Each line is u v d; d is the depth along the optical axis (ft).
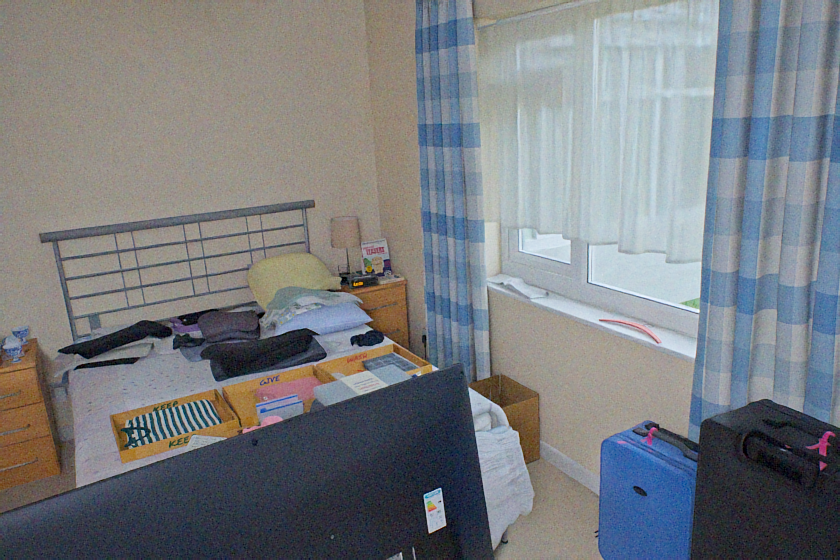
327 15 12.027
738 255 6.056
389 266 12.943
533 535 8.075
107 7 10.221
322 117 12.399
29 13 9.727
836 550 4.832
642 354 7.701
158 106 10.900
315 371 8.688
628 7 7.070
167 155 11.137
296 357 9.191
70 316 10.690
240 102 11.566
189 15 10.843
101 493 4.854
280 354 8.994
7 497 9.597
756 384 6.266
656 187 7.258
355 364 9.070
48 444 9.900
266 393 8.192
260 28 11.469
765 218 5.645
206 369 9.211
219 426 7.228
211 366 8.977
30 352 9.948
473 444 6.808
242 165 11.823
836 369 5.415
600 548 7.494
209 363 9.385
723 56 5.615
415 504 6.232
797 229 5.349
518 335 9.872
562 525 8.233
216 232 11.843
